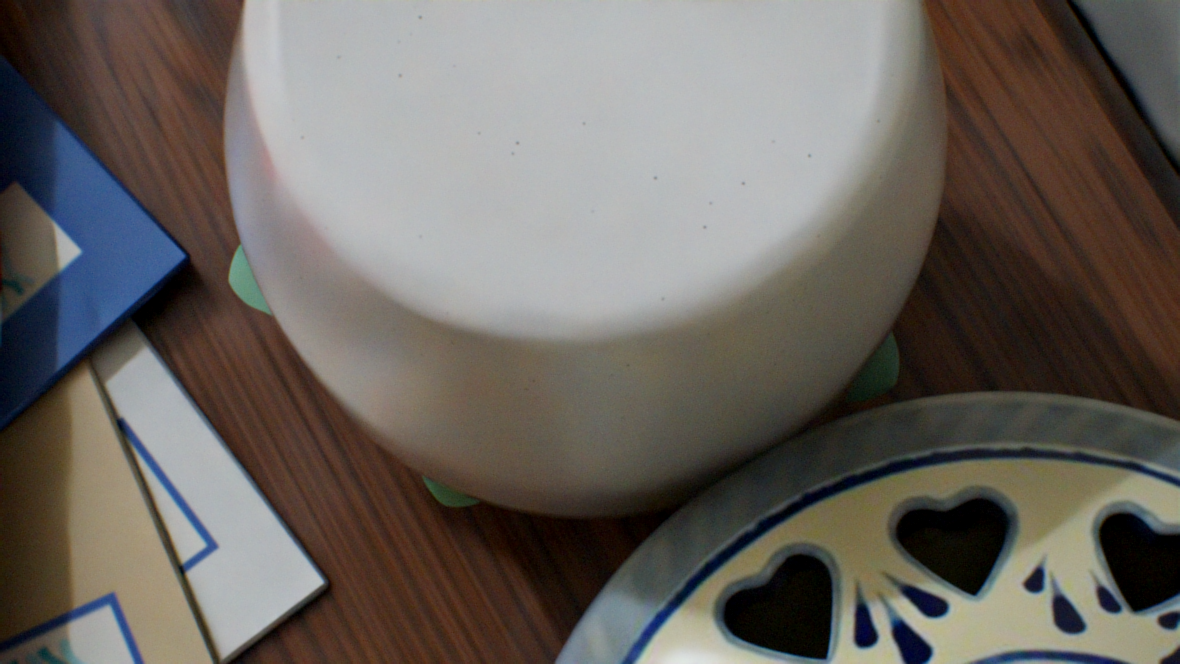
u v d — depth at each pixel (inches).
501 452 12.18
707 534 12.47
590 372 11.32
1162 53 17.21
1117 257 15.34
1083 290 15.30
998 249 15.35
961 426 12.62
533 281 11.10
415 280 11.13
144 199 15.43
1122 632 11.87
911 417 12.72
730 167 11.20
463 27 11.34
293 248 11.68
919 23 11.47
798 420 12.54
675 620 12.24
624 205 11.17
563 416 11.73
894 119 11.31
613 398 11.57
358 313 11.57
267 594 14.85
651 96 11.27
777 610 14.19
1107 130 15.51
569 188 11.18
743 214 11.16
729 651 12.09
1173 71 17.19
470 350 11.30
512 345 11.16
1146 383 15.18
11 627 14.73
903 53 11.35
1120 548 14.09
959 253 15.35
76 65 15.61
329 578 14.96
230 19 15.67
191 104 15.56
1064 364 15.21
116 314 15.02
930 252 15.35
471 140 11.23
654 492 12.75
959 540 14.21
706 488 12.78
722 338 11.30
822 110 11.25
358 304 11.49
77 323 15.01
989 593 12.02
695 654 12.13
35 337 14.99
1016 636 11.81
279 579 14.87
